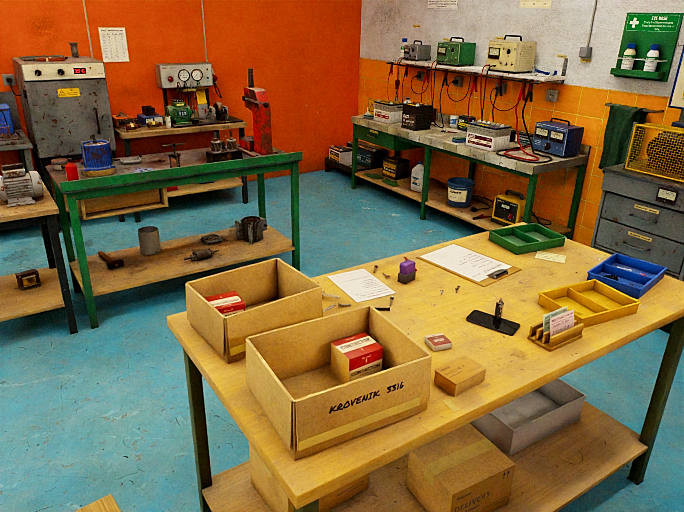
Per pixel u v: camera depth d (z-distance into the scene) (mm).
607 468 2017
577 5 3956
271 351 1340
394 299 1795
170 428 2441
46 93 4085
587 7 3898
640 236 3225
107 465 2241
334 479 1108
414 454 1832
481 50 4746
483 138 4211
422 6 5221
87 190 2894
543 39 4233
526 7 4295
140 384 2721
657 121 3653
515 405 2321
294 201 3634
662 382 2020
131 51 4891
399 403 1233
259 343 1314
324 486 1098
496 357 1503
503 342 1572
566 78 4139
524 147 4248
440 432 1259
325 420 1140
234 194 5520
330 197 5483
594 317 1652
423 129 4880
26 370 2813
